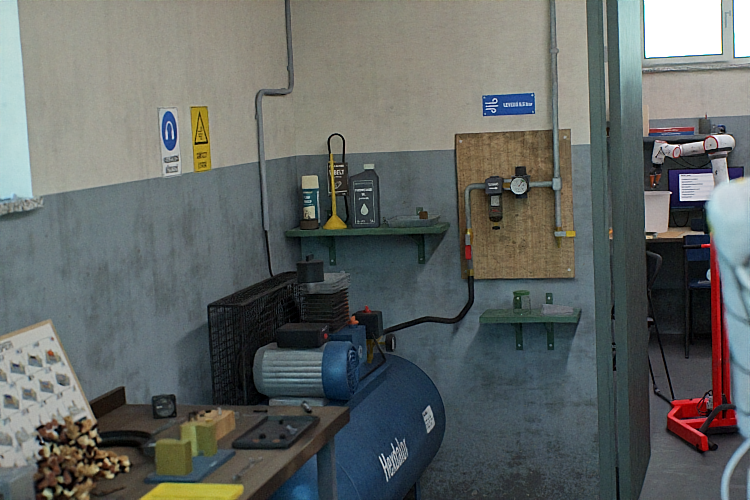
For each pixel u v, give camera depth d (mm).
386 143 5034
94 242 3422
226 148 4382
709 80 8842
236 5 4502
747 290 1534
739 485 5534
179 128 3992
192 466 2844
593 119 4830
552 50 4790
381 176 5055
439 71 4950
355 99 5044
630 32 5322
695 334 9026
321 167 5110
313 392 3956
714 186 8232
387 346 4731
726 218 1531
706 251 8161
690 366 7981
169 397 3356
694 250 8182
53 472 2569
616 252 4952
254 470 2832
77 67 3347
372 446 3990
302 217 5154
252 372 4030
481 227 4964
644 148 9001
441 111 4967
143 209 3724
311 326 3987
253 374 3992
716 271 6230
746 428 1845
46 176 3179
